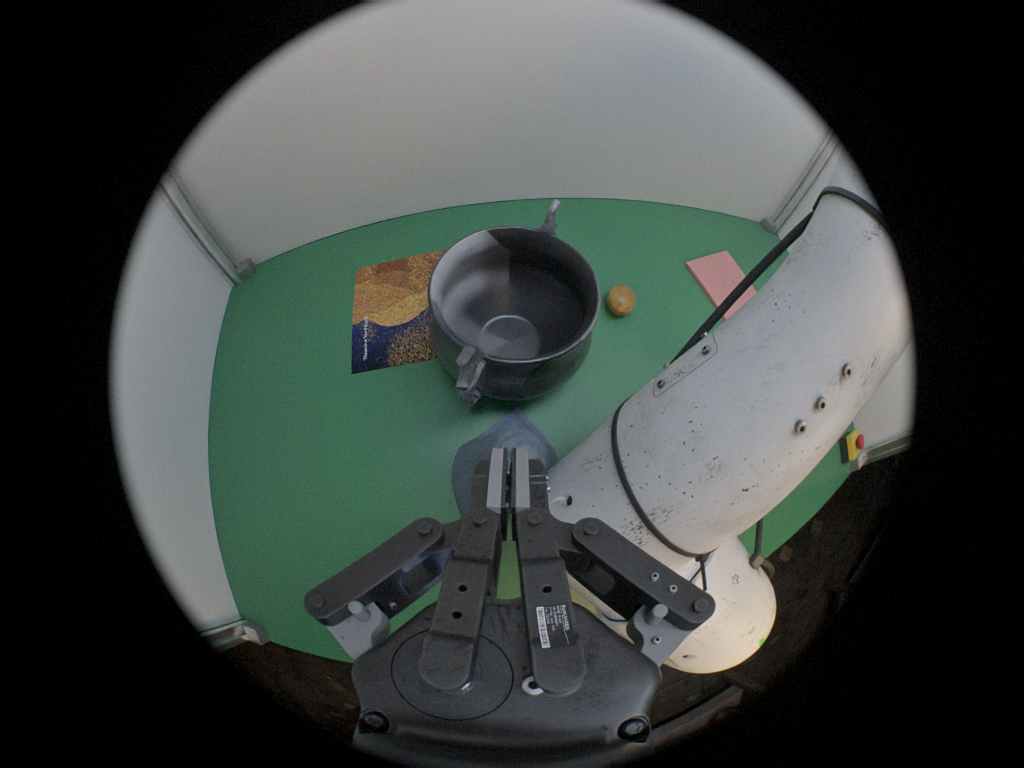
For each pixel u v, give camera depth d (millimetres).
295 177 384
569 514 189
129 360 176
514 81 329
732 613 144
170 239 250
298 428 425
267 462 400
